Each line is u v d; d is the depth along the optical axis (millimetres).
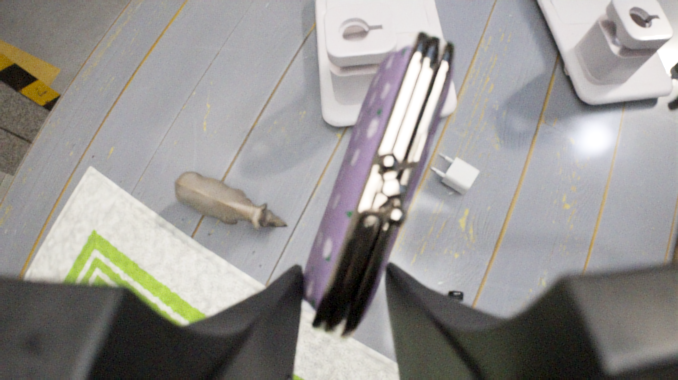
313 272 118
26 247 434
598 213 390
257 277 403
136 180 445
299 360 372
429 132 97
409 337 99
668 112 415
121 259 415
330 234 110
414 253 397
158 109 469
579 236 386
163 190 438
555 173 407
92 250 421
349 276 97
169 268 408
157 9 517
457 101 439
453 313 79
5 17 1593
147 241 418
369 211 92
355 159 111
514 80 441
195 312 393
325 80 435
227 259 410
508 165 414
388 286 134
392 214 84
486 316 74
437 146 426
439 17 473
